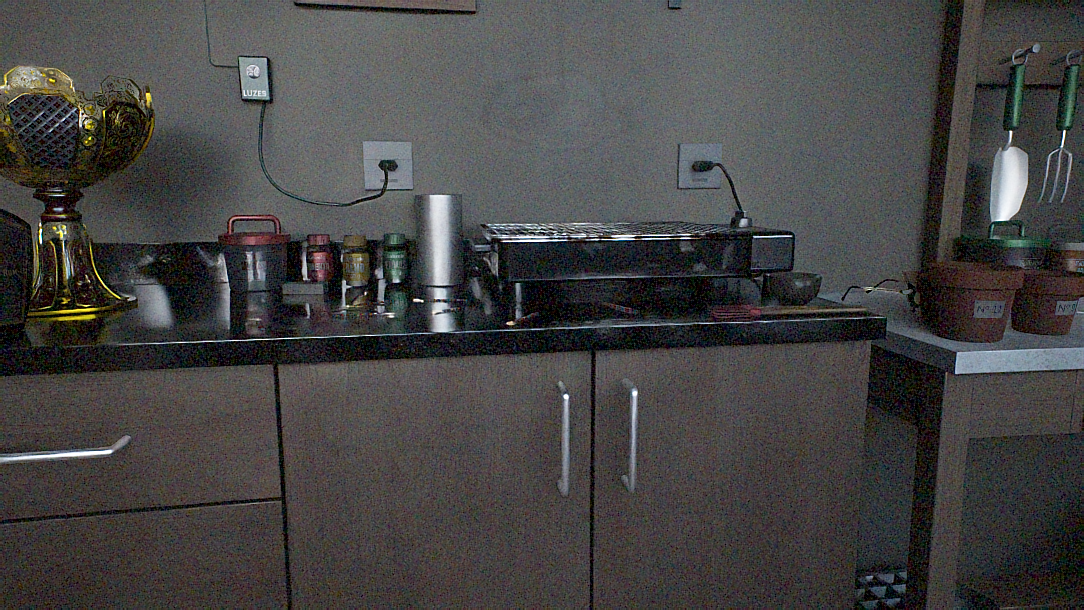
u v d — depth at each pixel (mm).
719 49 1307
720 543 937
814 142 1366
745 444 920
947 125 1362
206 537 828
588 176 1307
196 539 826
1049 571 1619
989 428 972
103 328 834
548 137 1284
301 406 820
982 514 1567
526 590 904
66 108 854
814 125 1360
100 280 982
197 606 839
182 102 1180
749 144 1346
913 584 1023
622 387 880
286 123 1210
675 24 1287
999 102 1413
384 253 1185
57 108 849
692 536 929
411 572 875
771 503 940
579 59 1270
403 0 1191
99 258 1179
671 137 1320
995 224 1321
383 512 857
